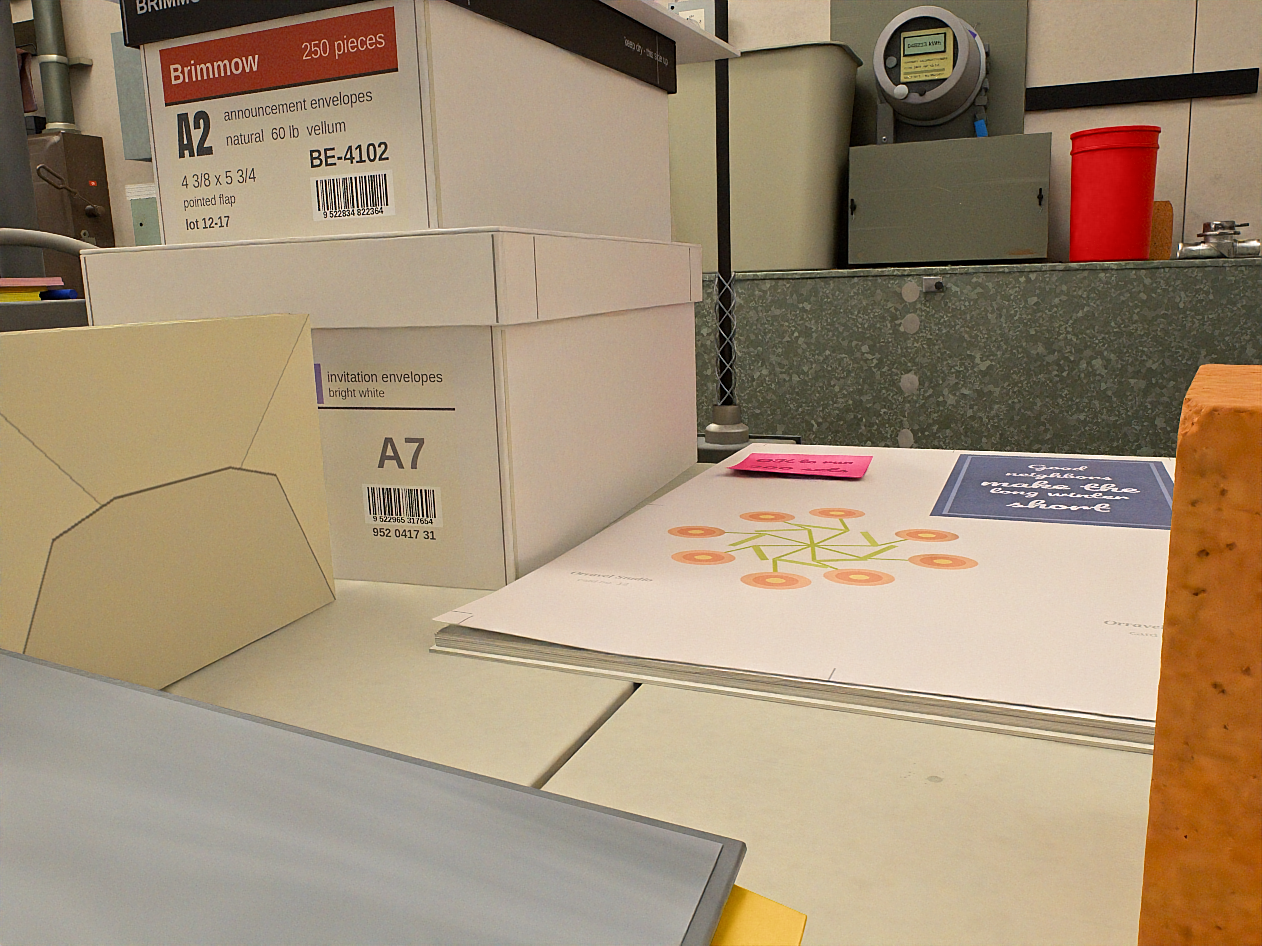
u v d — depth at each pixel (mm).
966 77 1670
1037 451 1615
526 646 316
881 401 1698
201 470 318
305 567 369
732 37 1977
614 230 535
